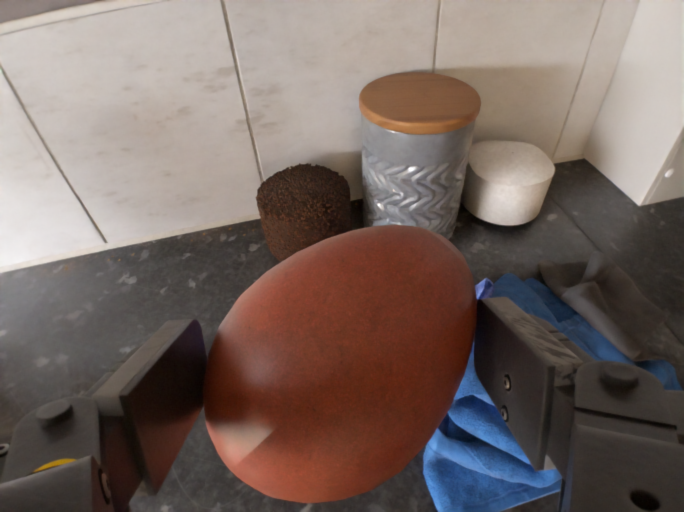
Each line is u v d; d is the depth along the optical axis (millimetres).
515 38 426
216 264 463
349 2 364
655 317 380
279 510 287
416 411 80
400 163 375
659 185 477
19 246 460
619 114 495
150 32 341
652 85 438
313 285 83
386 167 386
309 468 76
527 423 73
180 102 393
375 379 75
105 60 347
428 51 416
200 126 416
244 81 394
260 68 389
